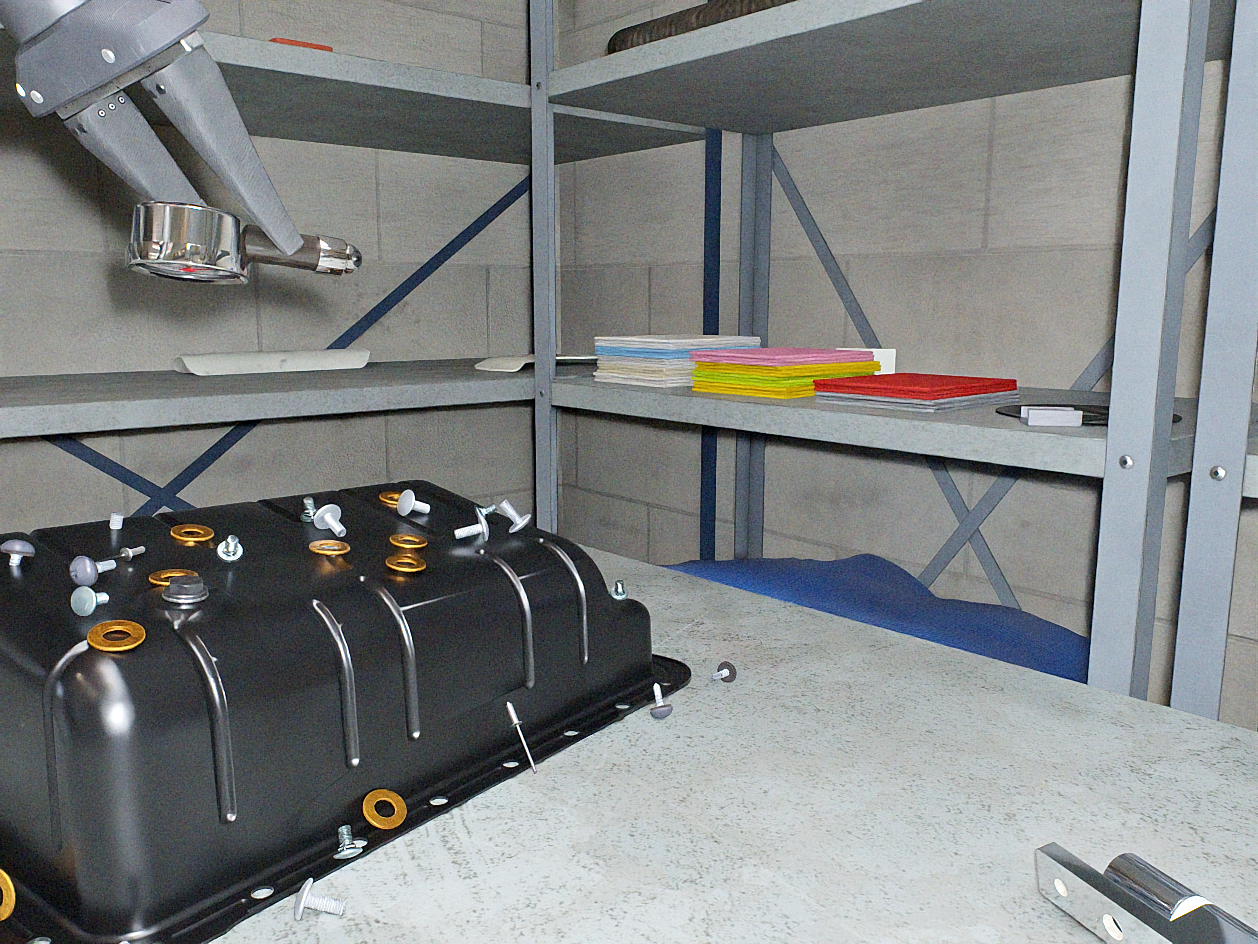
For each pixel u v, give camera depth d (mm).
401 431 1880
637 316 1902
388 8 1761
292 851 441
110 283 1531
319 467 1785
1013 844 461
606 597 614
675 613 802
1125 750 559
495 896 420
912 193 1429
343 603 476
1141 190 764
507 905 414
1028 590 1357
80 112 467
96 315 1524
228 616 438
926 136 1403
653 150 1822
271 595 466
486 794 507
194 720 401
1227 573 746
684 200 1775
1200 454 751
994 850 456
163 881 395
